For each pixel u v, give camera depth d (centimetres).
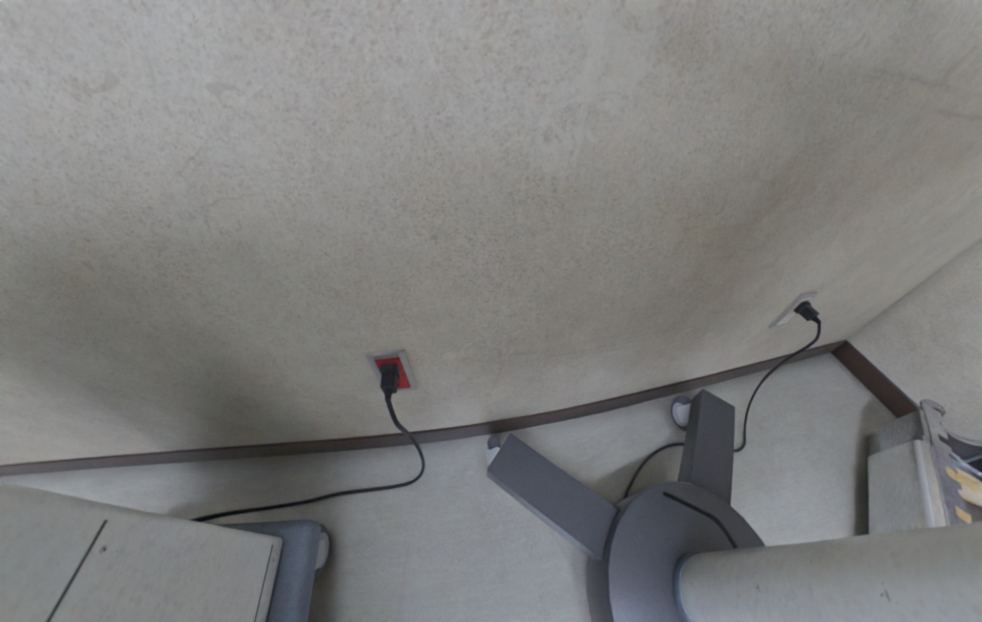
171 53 16.3
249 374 43.8
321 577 52.3
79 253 24.2
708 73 23.3
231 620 29.6
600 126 26.1
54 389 38.0
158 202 22.9
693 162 29.9
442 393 57.2
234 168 22.7
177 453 61.2
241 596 31.8
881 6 19.7
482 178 28.4
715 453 52.5
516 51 20.8
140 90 17.1
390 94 21.6
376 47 19.1
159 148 20.0
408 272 35.1
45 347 31.6
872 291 63.4
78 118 17.1
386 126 23.3
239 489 62.6
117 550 19.8
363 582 52.4
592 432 76.1
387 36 18.8
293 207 26.5
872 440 68.2
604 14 19.5
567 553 56.8
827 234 42.8
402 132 23.9
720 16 20.0
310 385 48.7
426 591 52.0
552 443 74.3
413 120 23.4
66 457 56.2
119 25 14.5
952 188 39.1
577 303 44.4
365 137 23.6
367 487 65.6
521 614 49.5
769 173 32.1
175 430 53.7
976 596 10.8
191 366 40.0
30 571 14.5
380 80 20.7
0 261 22.5
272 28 16.9
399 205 28.8
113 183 20.8
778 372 87.5
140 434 53.0
